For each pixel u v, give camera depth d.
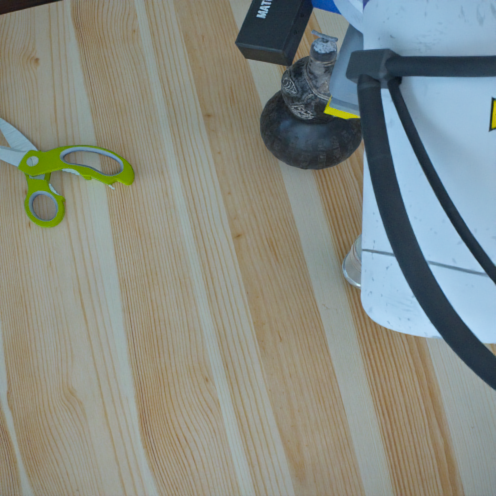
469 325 0.182
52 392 0.670
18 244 0.722
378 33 0.208
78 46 0.802
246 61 0.784
